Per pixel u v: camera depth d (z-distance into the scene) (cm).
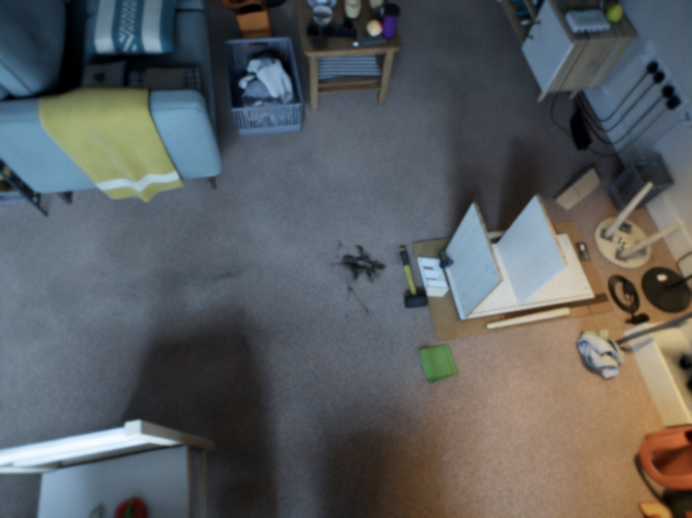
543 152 253.8
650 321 213.6
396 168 239.4
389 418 183.5
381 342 197.1
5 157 172.1
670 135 224.6
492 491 175.2
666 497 178.1
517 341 203.1
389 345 196.9
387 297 206.7
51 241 203.6
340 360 192.0
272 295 202.0
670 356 205.0
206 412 178.2
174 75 195.0
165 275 201.5
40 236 204.1
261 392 183.4
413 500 171.3
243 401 181.2
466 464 178.6
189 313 194.9
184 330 191.5
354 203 227.3
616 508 176.6
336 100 256.6
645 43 231.5
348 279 208.8
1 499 159.5
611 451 185.9
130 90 165.5
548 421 188.8
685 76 212.2
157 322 192.0
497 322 203.3
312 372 188.7
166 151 184.2
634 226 234.4
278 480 170.1
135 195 203.0
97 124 163.4
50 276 196.4
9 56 156.6
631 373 201.4
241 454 172.8
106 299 194.3
